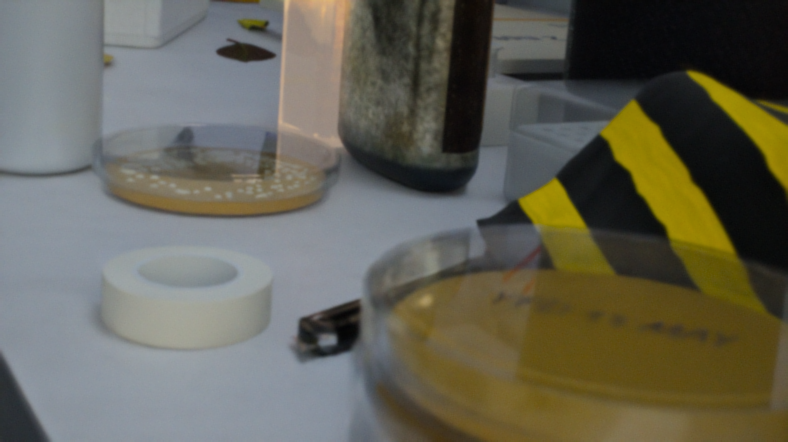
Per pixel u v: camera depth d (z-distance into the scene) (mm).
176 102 574
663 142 342
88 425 232
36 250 336
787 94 492
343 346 279
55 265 325
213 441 230
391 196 428
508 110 529
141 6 734
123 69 658
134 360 266
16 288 304
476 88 423
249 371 265
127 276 284
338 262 348
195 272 305
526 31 758
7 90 402
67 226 361
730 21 475
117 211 381
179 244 352
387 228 387
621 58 499
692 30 479
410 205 418
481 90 426
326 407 250
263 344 281
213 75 662
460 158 428
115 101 564
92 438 227
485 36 420
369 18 440
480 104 428
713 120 337
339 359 276
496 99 524
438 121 421
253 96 606
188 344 274
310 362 273
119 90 594
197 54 736
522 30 762
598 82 511
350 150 467
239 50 746
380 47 434
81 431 230
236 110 566
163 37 753
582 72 523
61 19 400
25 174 418
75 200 390
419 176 429
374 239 374
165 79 636
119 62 682
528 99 532
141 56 710
